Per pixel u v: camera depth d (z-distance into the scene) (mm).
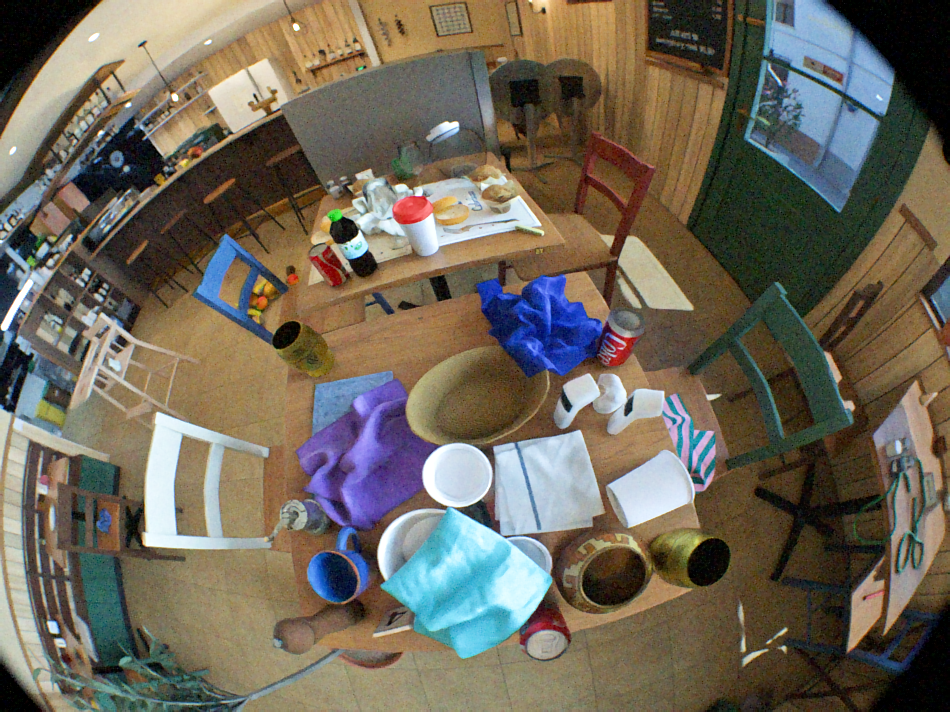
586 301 589
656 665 652
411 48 2343
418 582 336
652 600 327
